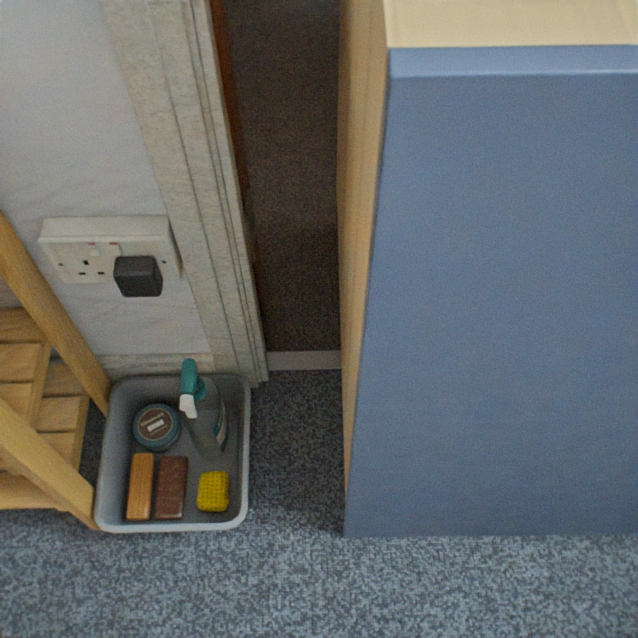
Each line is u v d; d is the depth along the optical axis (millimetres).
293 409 1157
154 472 1100
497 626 986
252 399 1167
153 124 639
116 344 1051
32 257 849
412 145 326
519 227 382
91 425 1147
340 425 1142
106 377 1092
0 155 695
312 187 1399
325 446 1124
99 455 1121
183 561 1036
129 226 773
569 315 467
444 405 603
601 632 980
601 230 385
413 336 492
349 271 723
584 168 341
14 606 1007
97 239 764
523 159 335
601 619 989
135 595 1013
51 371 1048
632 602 1000
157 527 978
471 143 325
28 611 1004
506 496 858
